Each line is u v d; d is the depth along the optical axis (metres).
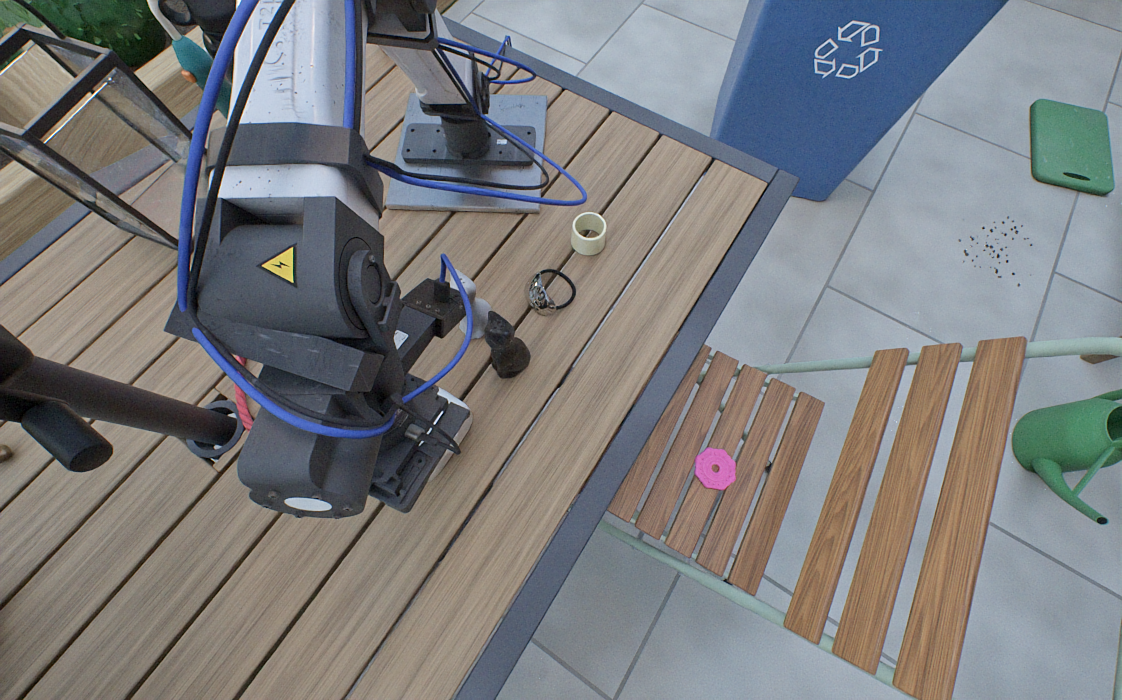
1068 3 1.887
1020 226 1.497
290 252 0.203
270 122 0.206
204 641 0.460
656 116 0.707
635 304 0.590
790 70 1.155
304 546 0.491
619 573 1.142
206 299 0.206
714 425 1.274
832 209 1.531
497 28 1.881
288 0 0.181
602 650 1.083
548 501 0.504
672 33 1.855
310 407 0.225
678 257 0.615
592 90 0.729
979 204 1.530
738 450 1.248
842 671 1.062
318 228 0.204
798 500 1.199
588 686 1.059
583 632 1.097
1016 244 1.472
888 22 1.001
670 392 0.547
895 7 0.973
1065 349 0.495
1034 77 1.738
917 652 0.434
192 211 0.176
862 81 1.132
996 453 0.477
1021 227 1.495
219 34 0.519
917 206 1.531
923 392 0.579
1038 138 1.595
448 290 0.356
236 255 0.204
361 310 0.222
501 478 0.514
